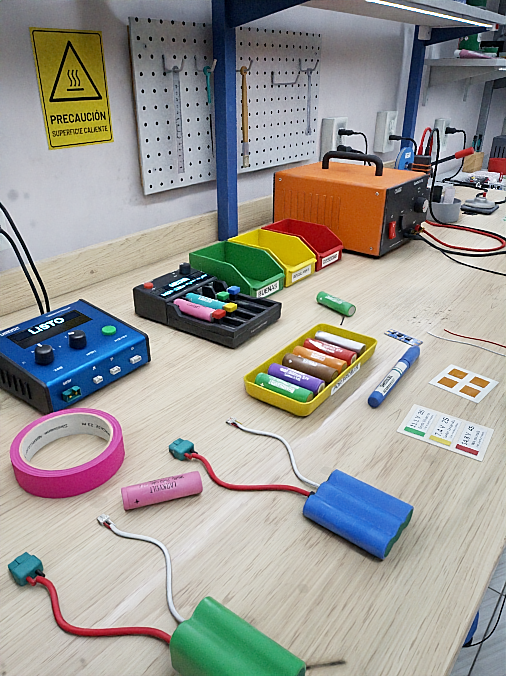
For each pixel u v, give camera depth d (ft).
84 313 2.058
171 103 2.908
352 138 4.757
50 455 1.554
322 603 1.124
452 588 1.156
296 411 1.708
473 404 1.795
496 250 3.324
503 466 1.513
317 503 1.307
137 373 1.974
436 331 2.294
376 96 4.883
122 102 2.739
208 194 3.467
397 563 1.216
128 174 2.907
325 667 1.001
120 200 2.916
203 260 2.616
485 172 6.519
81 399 1.818
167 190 3.171
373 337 2.241
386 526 1.251
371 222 3.052
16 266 2.539
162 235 3.080
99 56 2.551
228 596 1.139
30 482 1.384
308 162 4.300
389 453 1.566
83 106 2.563
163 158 2.980
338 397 1.833
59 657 1.016
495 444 1.603
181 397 1.831
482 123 7.025
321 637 1.056
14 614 1.097
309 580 1.175
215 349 2.143
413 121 5.161
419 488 1.435
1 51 2.194
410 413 1.743
